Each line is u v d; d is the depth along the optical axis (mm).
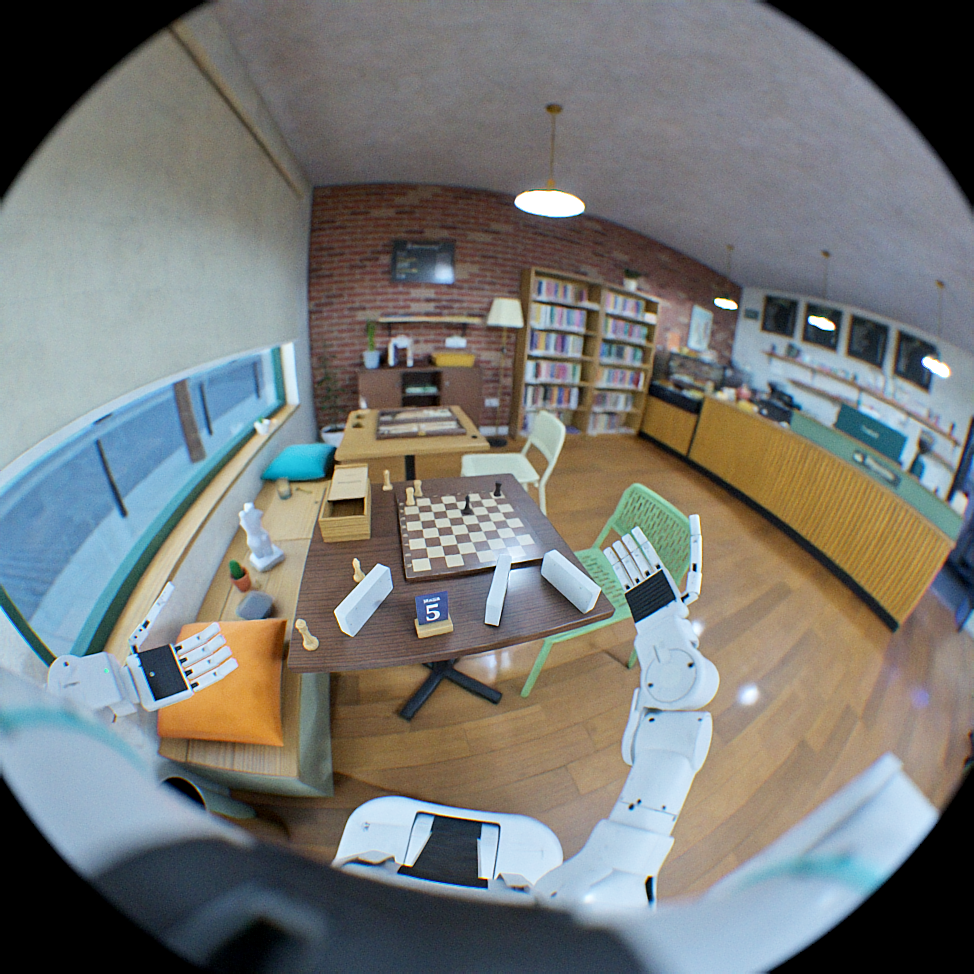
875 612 1134
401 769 819
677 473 3216
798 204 922
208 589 925
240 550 1151
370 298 2708
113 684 145
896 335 1343
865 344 1880
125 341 441
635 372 3817
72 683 94
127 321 427
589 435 3917
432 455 3178
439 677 1149
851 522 1480
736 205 1438
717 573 1785
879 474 1204
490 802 734
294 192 1457
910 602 803
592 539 2107
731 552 1983
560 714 1053
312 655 499
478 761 876
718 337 4028
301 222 1886
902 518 985
